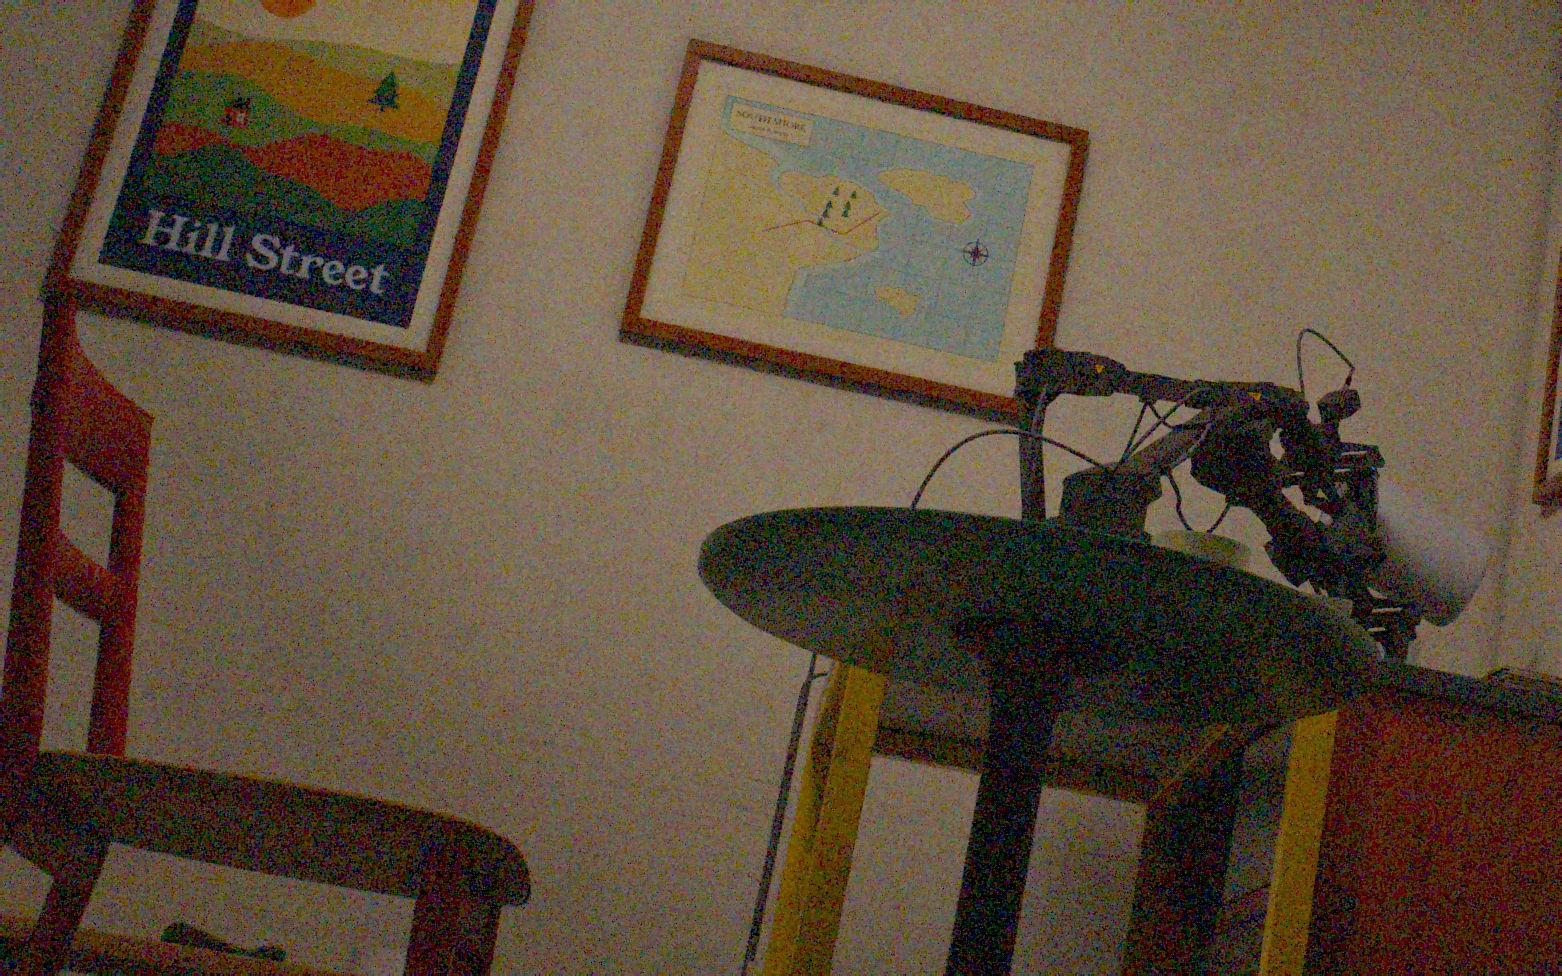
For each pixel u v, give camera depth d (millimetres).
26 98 4258
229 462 4154
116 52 4313
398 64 4399
